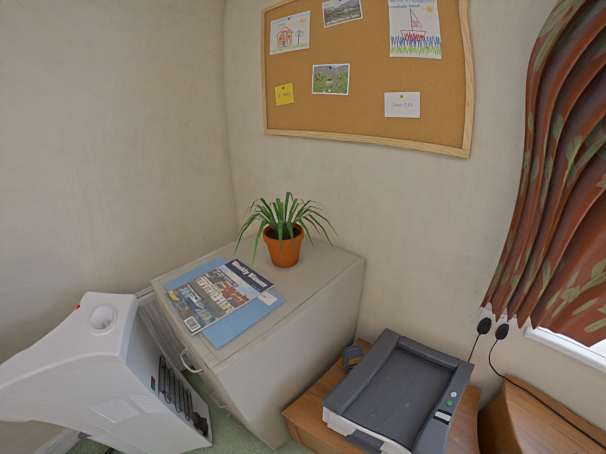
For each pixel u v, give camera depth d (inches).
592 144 11.50
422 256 29.24
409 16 20.16
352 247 36.65
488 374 24.90
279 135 39.87
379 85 25.92
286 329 24.26
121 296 27.59
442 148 23.31
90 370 17.79
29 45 21.19
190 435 28.87
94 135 29.05
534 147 15.16
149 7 27.31
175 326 25.68
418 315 31.94
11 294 24.28
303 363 29.33
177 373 36.75
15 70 20.95
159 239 44.55
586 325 14.49
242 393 21.36
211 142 48.41
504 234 21.45
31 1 21.15
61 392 17.93
